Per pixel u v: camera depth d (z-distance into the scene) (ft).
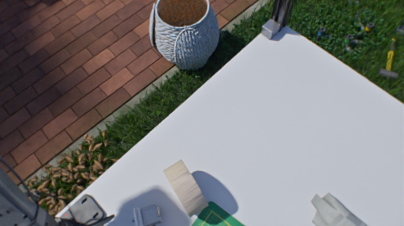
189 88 5.739
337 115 2.524
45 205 4.807
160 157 2.466
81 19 6.719
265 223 2.205
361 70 5.718
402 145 2.381
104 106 5.750
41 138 5.549
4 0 7.173
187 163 2.430
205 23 5.067
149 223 2.102
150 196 2.339
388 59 5.570
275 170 2.362
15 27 6.743
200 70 5.951
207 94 2.687
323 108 2.558
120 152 5.220
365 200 2.226
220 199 2.295
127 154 2.496
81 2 6.939
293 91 2.645
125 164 2.461
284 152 2.419
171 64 6.063
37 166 5.323
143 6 6.761
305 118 2.530
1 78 6.178
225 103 2.638
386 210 2.188
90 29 6.581
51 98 5.900
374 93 2.587
